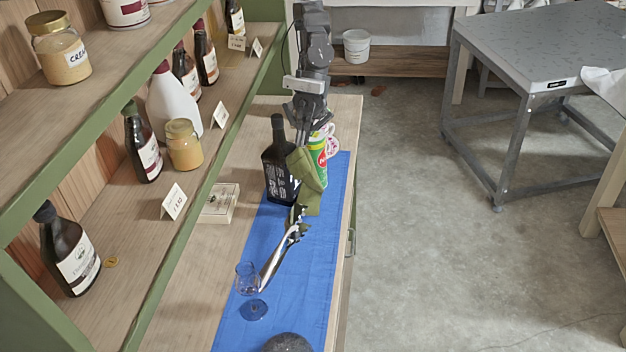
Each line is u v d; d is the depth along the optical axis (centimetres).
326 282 108.7
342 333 186.0
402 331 196.6
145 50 78.4
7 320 51.9
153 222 86.4
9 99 68.1
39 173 52.9
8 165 55.4
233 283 110.1
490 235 234.6
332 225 122.7
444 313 202.0
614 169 201.3
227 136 105.5
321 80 104.4
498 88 343.3
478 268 219.4
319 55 99.0
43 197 53.5
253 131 158.8
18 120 63.3
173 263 80.1
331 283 108.4
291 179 123.1
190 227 86.6
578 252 223.0
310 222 124.0
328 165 141.9
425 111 325.1
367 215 250.5
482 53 229.0
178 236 82.4
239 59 135.8
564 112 301.7
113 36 84.0
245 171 142.4
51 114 64.0
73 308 72.6
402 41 362.1
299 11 124.1
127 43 81.2
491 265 220.3
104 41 82.5
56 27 65.0
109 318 70.8
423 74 321.0
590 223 223.1
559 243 228.0
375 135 306.5
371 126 314.7
